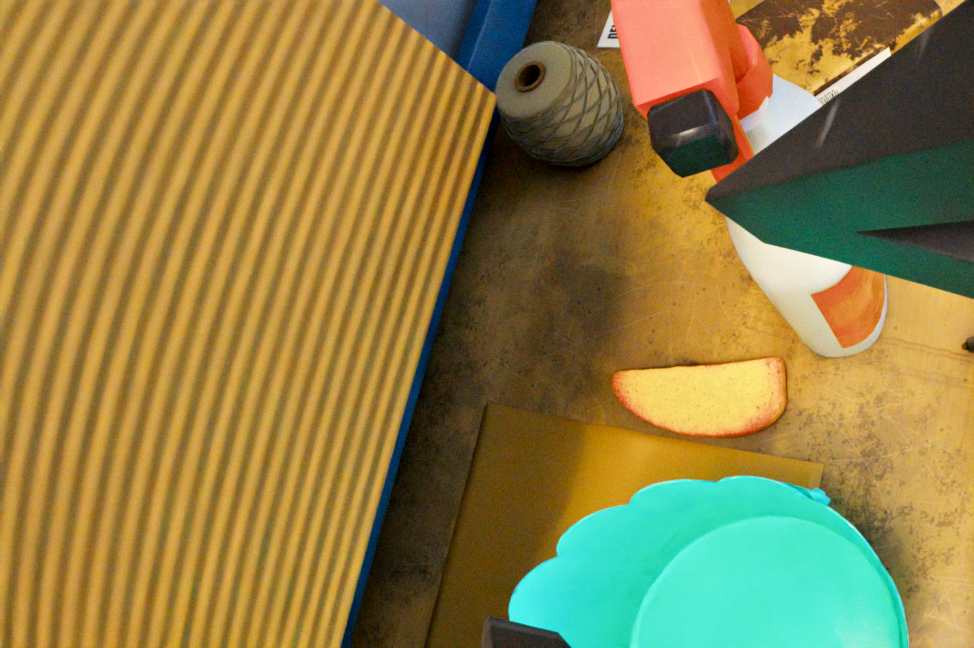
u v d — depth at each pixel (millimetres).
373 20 202
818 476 356
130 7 144
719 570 372
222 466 184
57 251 141
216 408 181
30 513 141
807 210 63
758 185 64
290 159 189
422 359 519
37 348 140
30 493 141
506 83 473
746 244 272
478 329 532
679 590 384
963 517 300
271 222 187
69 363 147
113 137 148
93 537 155
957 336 327
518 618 315
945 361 328
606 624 370
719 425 388
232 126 173
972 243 52
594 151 482
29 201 134
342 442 216
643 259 464
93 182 146
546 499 458
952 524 303
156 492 169
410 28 214
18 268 134
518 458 480
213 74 166
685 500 312
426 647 480
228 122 172
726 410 388
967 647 276
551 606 330
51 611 145
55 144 137
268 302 190
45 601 144
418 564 505
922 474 321
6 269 132
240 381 186
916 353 340
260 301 188
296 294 197
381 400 227
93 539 155
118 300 156
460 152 239
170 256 165
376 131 210
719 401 392
